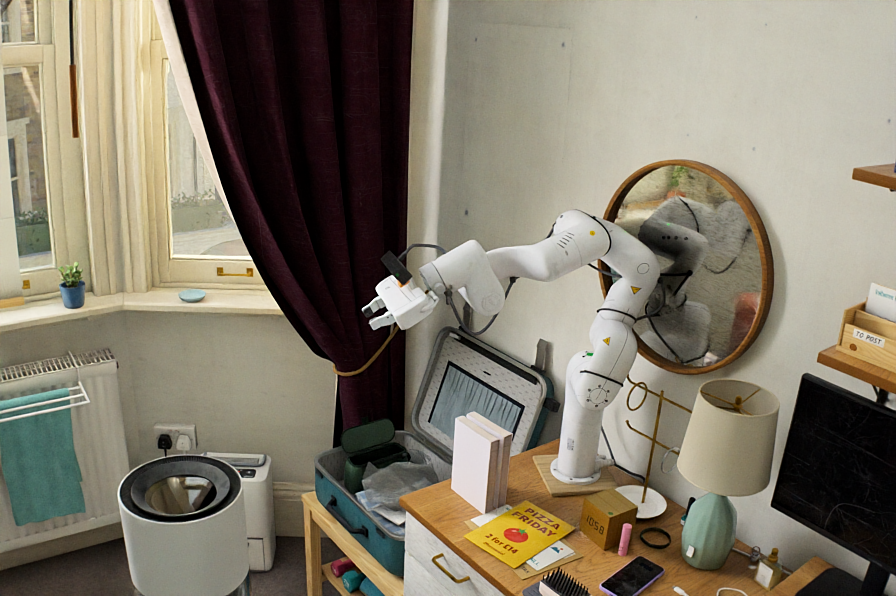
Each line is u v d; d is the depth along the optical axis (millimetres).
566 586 1500
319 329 2348
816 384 1374
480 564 1617
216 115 1984
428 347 2677
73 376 2374
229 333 2611
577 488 1884
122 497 1414
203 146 2062
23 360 2394
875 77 1329
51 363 2408
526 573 1590
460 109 2341
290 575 2646
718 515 1566
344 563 2471
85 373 2396
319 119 2127
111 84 2326
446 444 2405
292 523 2838
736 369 1693
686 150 1715
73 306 2363
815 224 1485
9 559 2506
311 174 2213
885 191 1353
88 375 2404
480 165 2307
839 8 1360
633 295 1760
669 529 1748
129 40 2275
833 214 1449
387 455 2465
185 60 1913
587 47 1899
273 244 2162
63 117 2307
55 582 2478
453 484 1874
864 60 1341
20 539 2396
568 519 1780
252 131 2124
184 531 1353
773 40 1490
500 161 2233
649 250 1712
